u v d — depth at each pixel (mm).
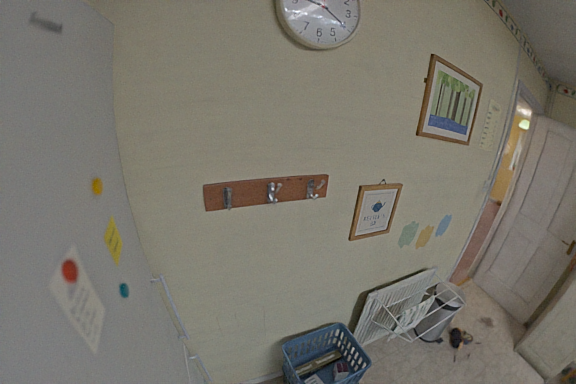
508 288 1988
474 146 1080
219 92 494
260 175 667
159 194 552
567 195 1329
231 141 576
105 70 278
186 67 422
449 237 1459
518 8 587
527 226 1748
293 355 1215
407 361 1556
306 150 690
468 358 1552
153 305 555
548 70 1095
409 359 1571
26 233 116
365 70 621
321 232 894
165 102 444
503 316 1946
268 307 987
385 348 1656
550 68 1038
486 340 1699
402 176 936
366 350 1634
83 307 208
